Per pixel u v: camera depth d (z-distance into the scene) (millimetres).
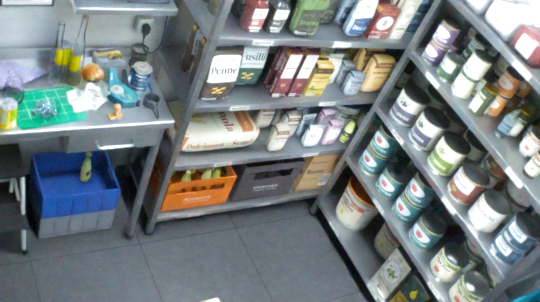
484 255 2611
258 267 3310
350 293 3405
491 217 2626
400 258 3121
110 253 3024
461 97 2721
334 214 3614
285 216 3669
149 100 2600
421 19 2996
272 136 3115
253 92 2836
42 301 2684
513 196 2693
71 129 2319
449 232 3150
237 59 2569
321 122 3360
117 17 2606
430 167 2904
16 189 2831
